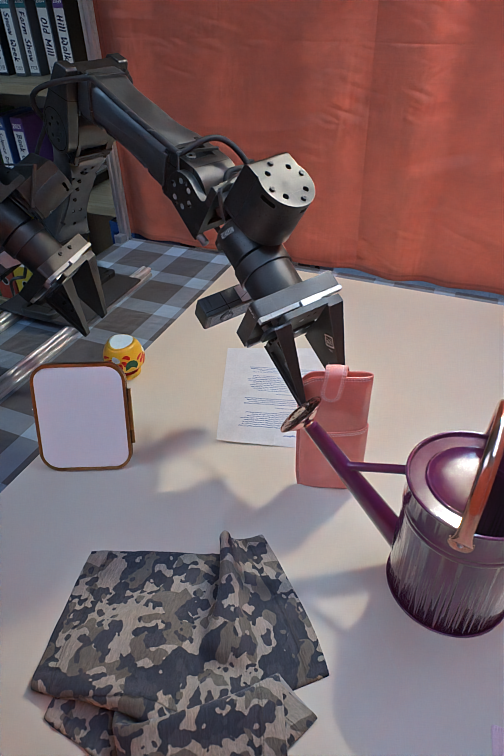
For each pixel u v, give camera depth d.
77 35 1.219
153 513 0.646
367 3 0.857
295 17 0.904
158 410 0.793
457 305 1.006
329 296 0.592
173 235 1.259
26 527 0.634
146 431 0.759
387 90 0.911
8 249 0.735
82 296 0.823
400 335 0.932
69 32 1.196
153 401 0.810
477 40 0.830
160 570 0.580
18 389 0.842
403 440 0.732
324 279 0.567
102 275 1.061
